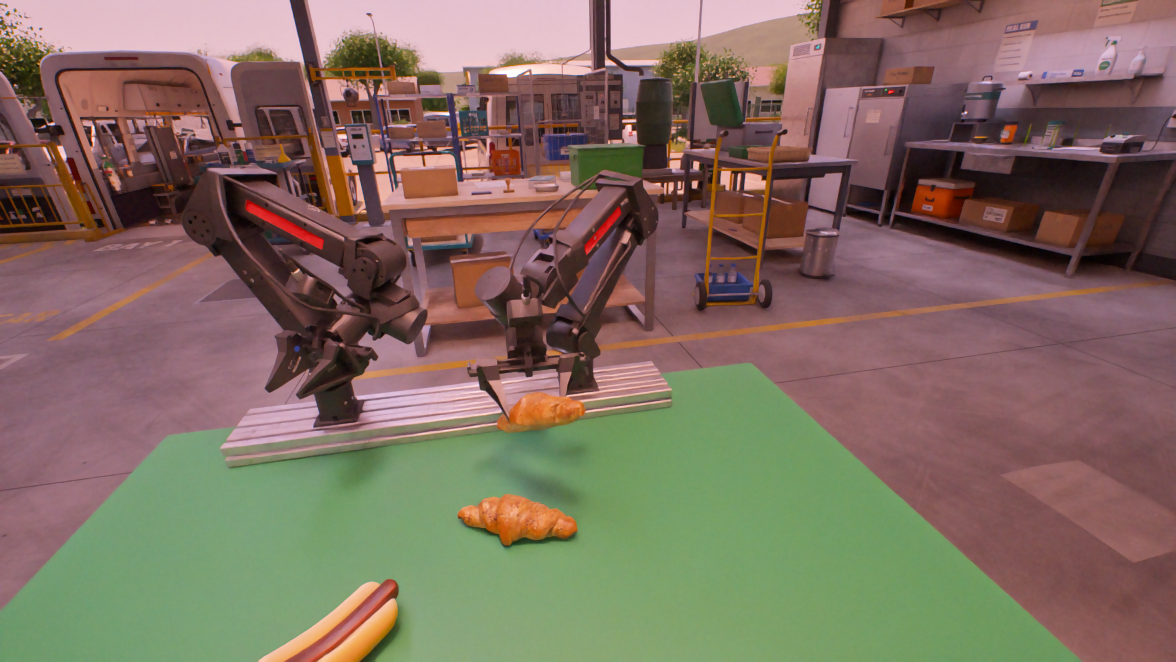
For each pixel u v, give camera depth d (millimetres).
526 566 621
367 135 5887
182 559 644
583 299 879
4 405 2495
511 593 587
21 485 1938
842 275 4052
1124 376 2485
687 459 802
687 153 5340
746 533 660
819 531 660
